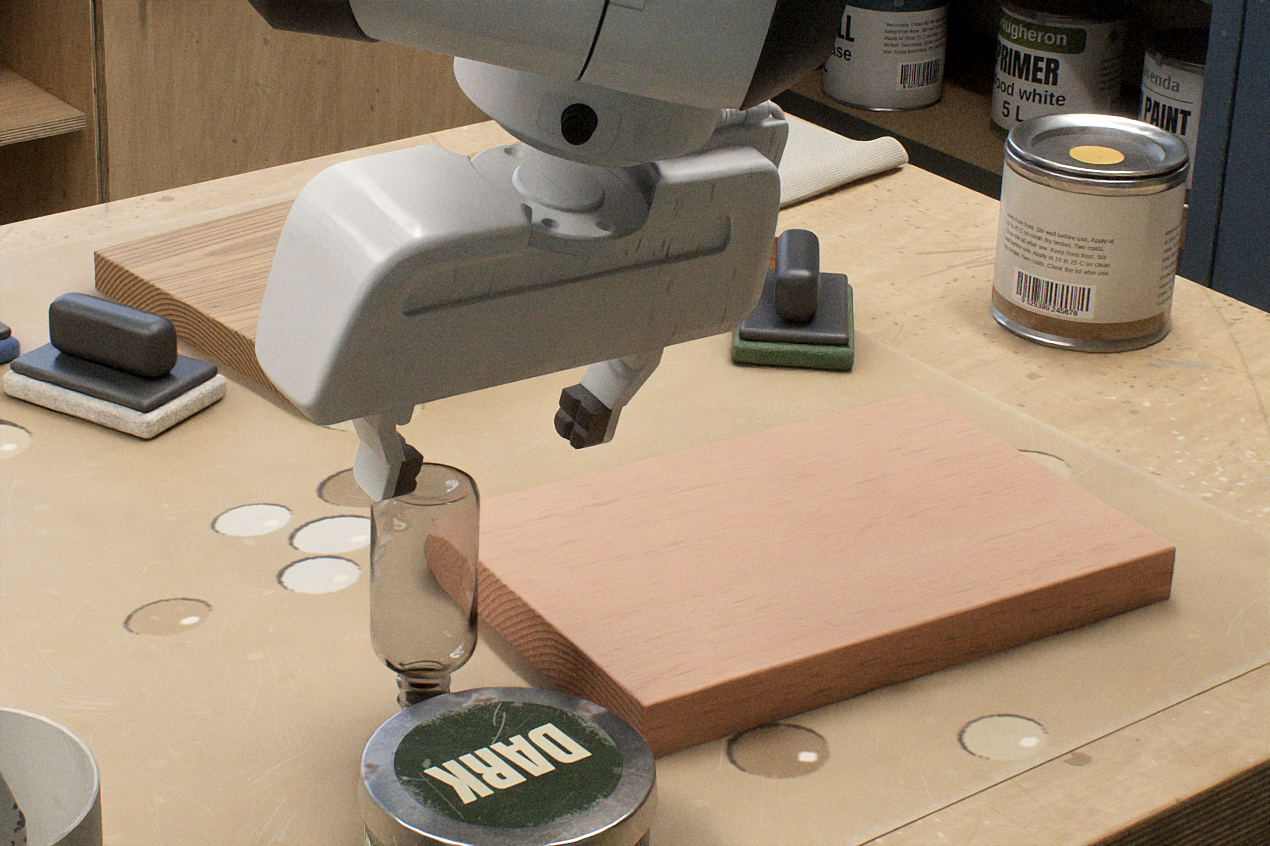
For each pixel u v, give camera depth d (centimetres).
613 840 85.6
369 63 297.5
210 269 134.4
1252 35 280.7
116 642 104.1
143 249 136.7
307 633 105.1
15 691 100.5
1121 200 130.0
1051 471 114.8
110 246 137.0
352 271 81.7
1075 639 106.2
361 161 84.9
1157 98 367.3
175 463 118.7
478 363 87.5
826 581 105.2
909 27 399.8
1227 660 105.0
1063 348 133.1
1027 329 134.0
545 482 117.9
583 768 88.4
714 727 98.4
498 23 71.2
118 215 147.1
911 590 104.7
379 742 89.6
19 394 124.0
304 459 119.4
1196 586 110.6
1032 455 121.7
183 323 131.0
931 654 103.2
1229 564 112.4
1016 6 385.6
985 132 396.8
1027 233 132.6
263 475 117.8
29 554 110.5
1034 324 133.6
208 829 92.4
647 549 107.2
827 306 132.8
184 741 97.6
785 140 94.2
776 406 125.9
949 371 130.4
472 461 119.7
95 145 282.0
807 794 95.4
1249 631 107.2
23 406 123.8
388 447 88.2
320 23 72.2
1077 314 132.3
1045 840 93.3
